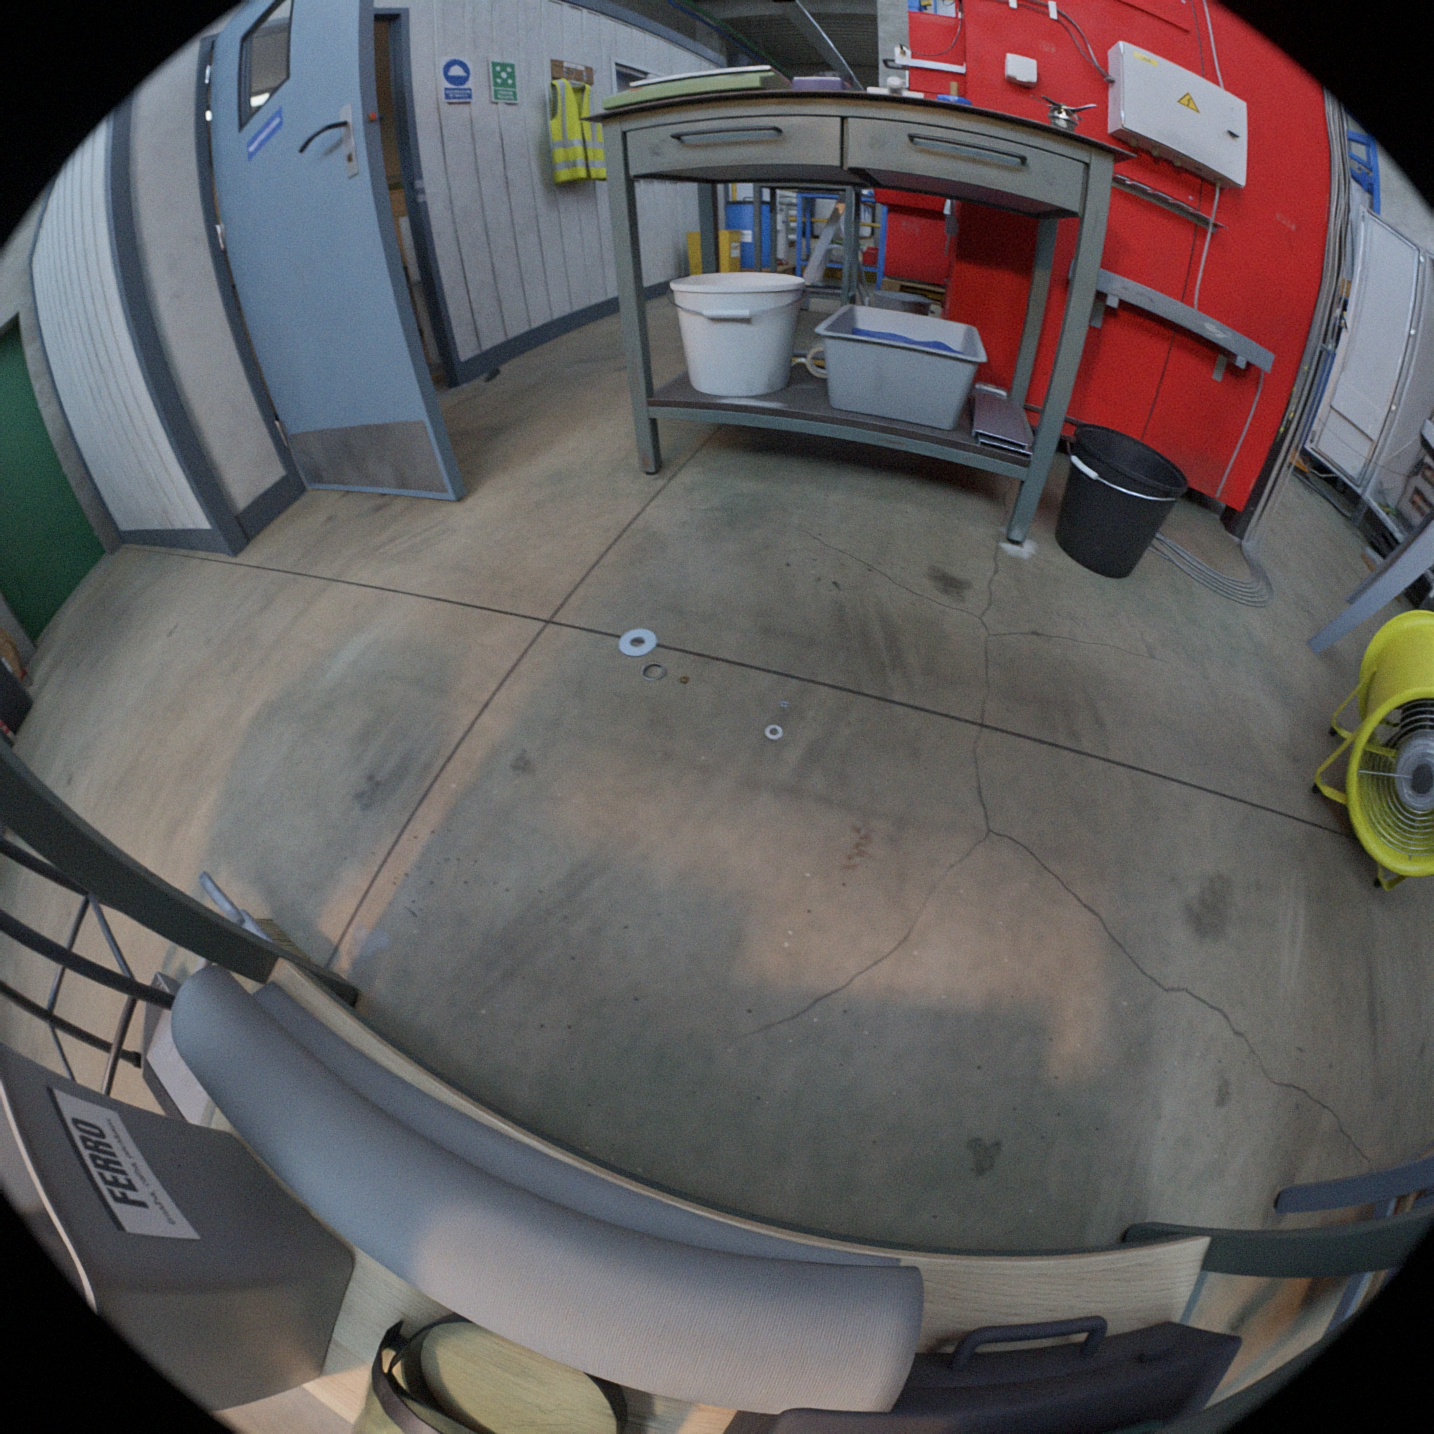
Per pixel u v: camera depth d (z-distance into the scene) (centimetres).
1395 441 99.0
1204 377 86.0
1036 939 53.1
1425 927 34.5
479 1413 11.6
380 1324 16.3
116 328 49.4
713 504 109.0
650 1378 12.9
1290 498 149.4
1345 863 49.8
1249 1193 24.6
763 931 56.2
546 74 116.1
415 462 110.9
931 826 63.1
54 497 113.7
